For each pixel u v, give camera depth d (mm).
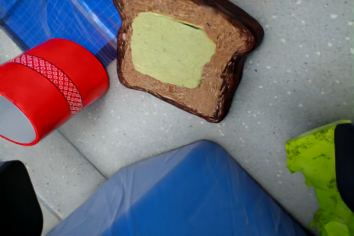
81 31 362
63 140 504
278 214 359
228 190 338
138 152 443
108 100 410
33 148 478
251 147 346
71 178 492
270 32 267
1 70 328
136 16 296
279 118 310
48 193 470
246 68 296
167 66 311
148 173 366
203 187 324
